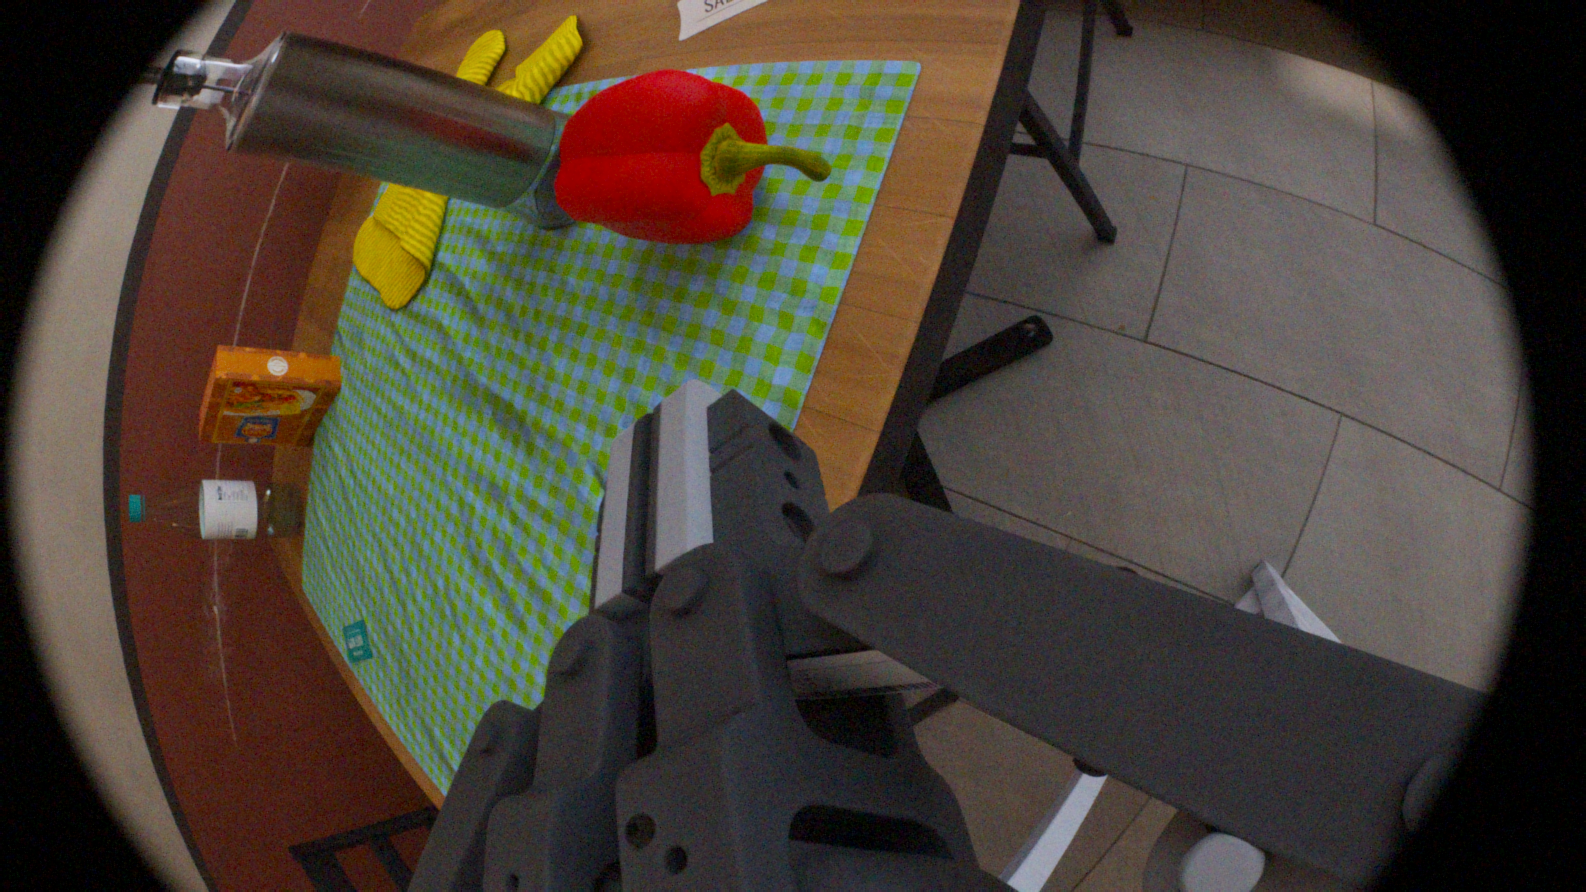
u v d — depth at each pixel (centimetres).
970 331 98.1
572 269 33.2
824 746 5.4
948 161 21.7
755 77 26.7
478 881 6.6
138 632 64.3
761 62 26.7
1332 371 66.2
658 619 6.8
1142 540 82.6
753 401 26.2
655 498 8.4
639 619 7.9
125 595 61.8
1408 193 54.7
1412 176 53.6
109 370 53.1
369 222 52.1
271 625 84.4
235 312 66.2
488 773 7.2
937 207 22.0
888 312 23.1
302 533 61.8
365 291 51.9
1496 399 48.5
